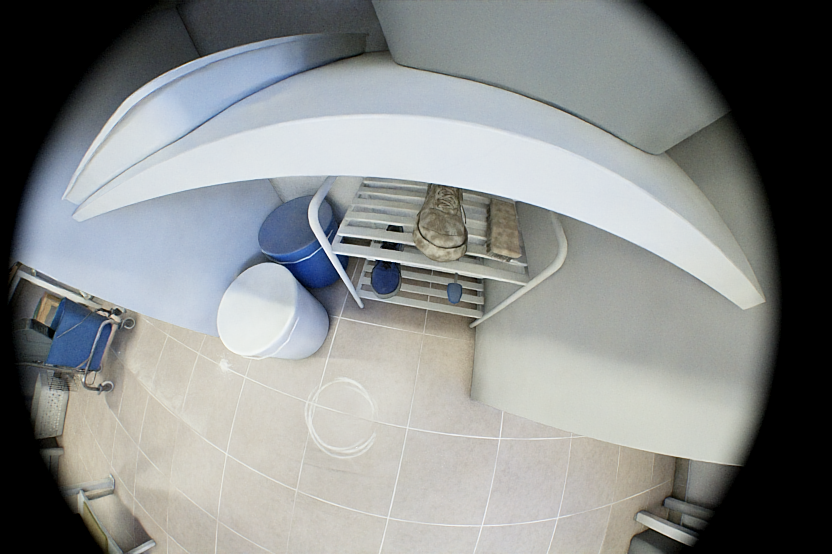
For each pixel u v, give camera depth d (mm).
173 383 551
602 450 431
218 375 581
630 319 133
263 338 395
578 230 228
